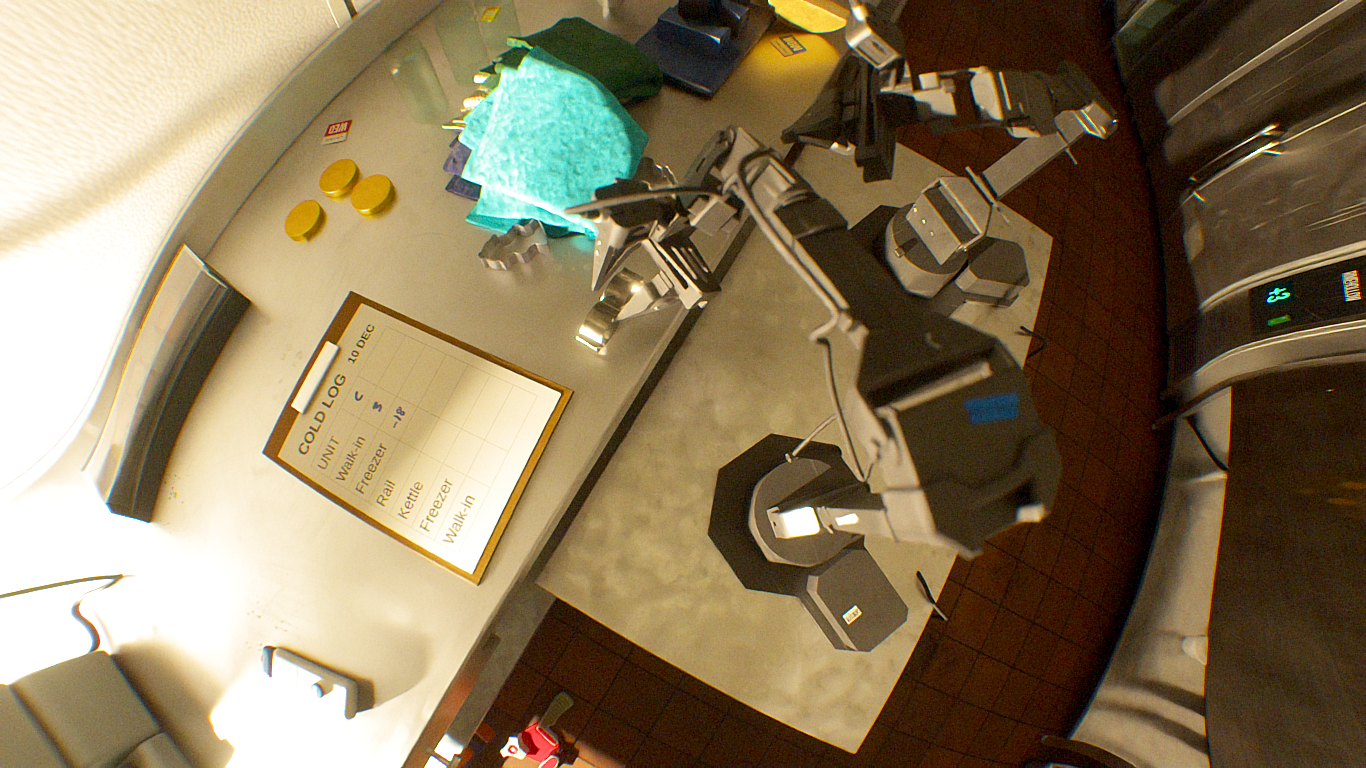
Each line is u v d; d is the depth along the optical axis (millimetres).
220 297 540
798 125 495
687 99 695
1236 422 887
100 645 440
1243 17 1379
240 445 544
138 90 365
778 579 645
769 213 381
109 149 367
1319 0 1205
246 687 455
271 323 590
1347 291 795
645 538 666
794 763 1229
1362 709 608
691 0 691
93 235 388
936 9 2130
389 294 602
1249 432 841
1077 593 1349
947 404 255
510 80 594
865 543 667
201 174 546
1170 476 1254
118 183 390
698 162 449
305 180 655
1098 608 1328
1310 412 766
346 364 571
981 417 254
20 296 362
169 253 536
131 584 469
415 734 462
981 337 284
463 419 555
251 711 444
